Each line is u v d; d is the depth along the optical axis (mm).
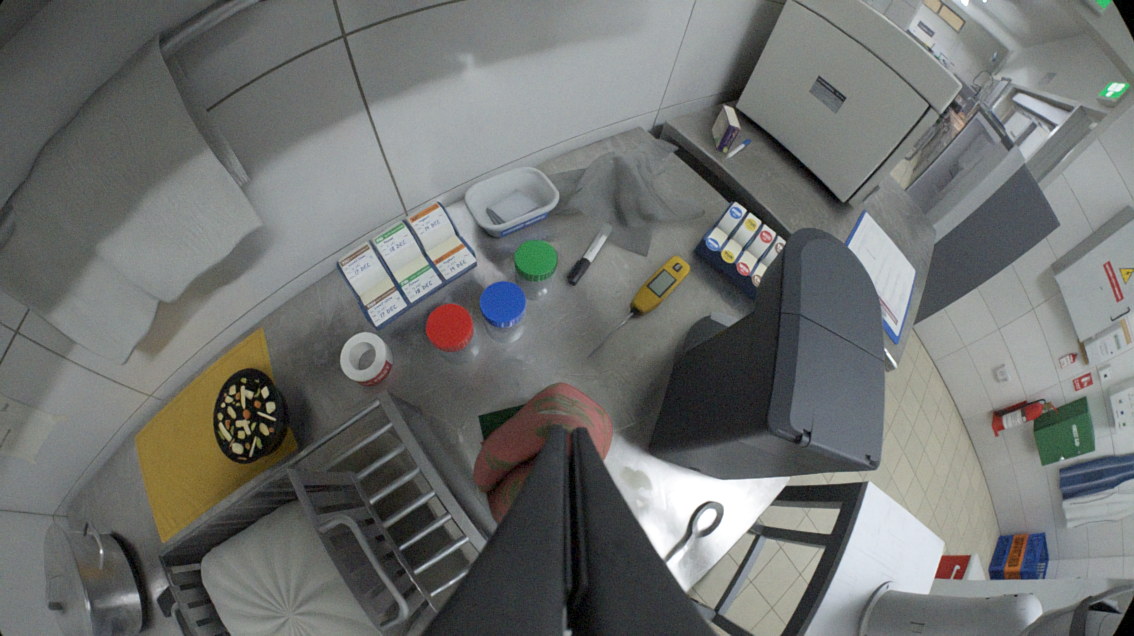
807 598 352
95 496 230
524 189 574
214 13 108
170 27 103
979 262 896
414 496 374
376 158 403
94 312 154
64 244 93
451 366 452
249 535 185
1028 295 758
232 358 416
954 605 159
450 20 303
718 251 524
